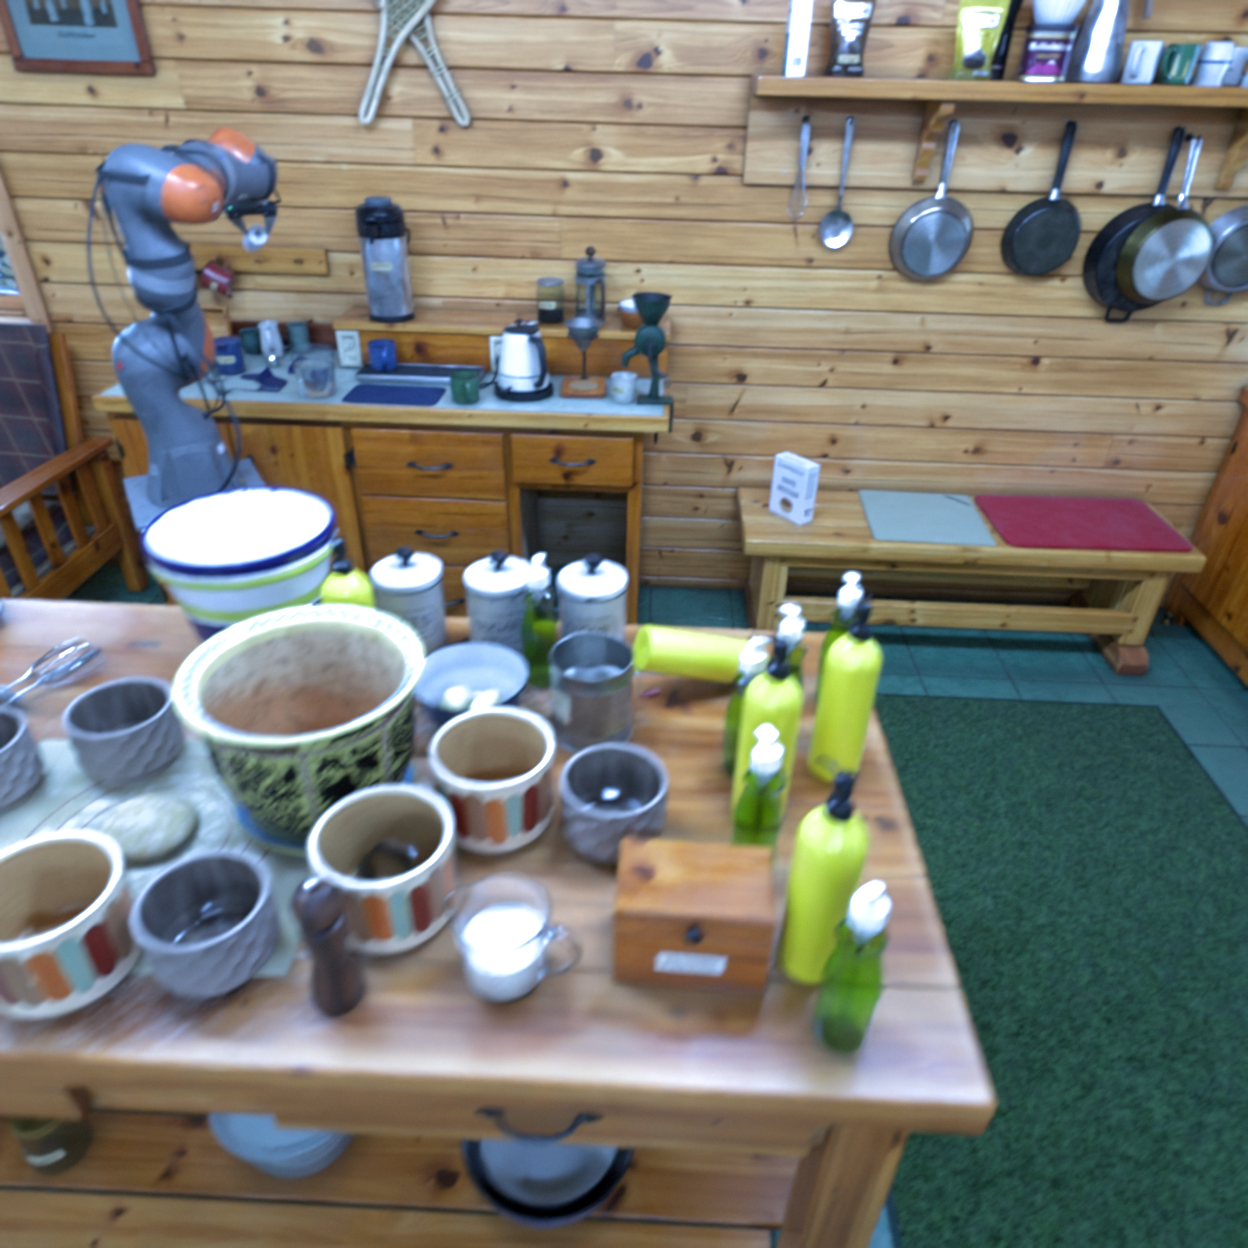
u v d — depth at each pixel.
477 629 1.484
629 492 2.757
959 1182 1.691
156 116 2.737
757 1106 0.919
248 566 1.273
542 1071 0.923
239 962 0.960
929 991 1.013
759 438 3.213
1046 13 2.363
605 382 2.802
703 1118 0.937
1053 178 2.710
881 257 2.868
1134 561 2.910
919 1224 1.629
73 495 3.031
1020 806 2.548
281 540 1.517
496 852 1.170
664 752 1.348
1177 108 2.601
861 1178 1.075
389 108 2.699
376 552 2.886
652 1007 0.988
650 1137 1.029
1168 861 2.386
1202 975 2.089
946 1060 0.944
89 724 1.284
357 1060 0.929
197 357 2.205
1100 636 3.235
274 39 2.616
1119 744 2.791
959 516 3.101
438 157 2.764
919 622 3.099
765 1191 1.473
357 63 2.641
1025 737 2.809
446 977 1.013
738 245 2.866
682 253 2.886
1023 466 3.234
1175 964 2.113
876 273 2.895
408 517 2.813
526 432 2.666
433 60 2.627
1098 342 2.985
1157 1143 1.762
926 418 3.149
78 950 0.922
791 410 3.152
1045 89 2.416
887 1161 1.052
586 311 2.843
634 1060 0.935
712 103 2.657
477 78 2.647
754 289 2.937
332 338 3.062
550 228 2.861
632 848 1.015
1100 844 2.431
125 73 2.661
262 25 2.599
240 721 1.213
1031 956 2.121
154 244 1.979
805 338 3.016
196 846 1.168
